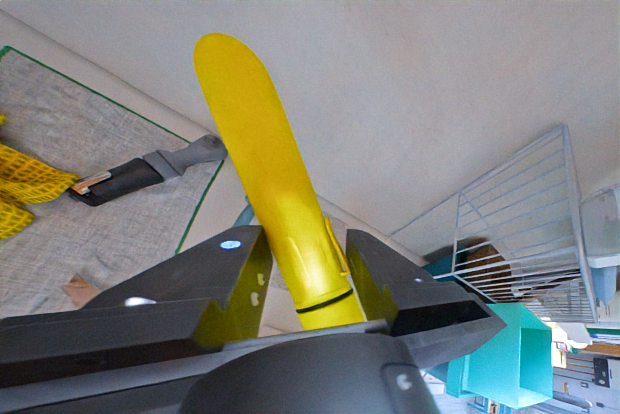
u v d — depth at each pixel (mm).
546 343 457
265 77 78
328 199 466
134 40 218
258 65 76
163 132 290
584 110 204
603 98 191
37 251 215
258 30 193
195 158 294
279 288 388
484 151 275
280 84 240
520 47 171
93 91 247
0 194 196
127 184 248
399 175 353
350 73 216
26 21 214
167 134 293
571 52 166
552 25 154
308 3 170
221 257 62
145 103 279
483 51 178
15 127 209
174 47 219
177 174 285
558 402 2819
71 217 232
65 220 229
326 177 394
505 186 326
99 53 236
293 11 176
